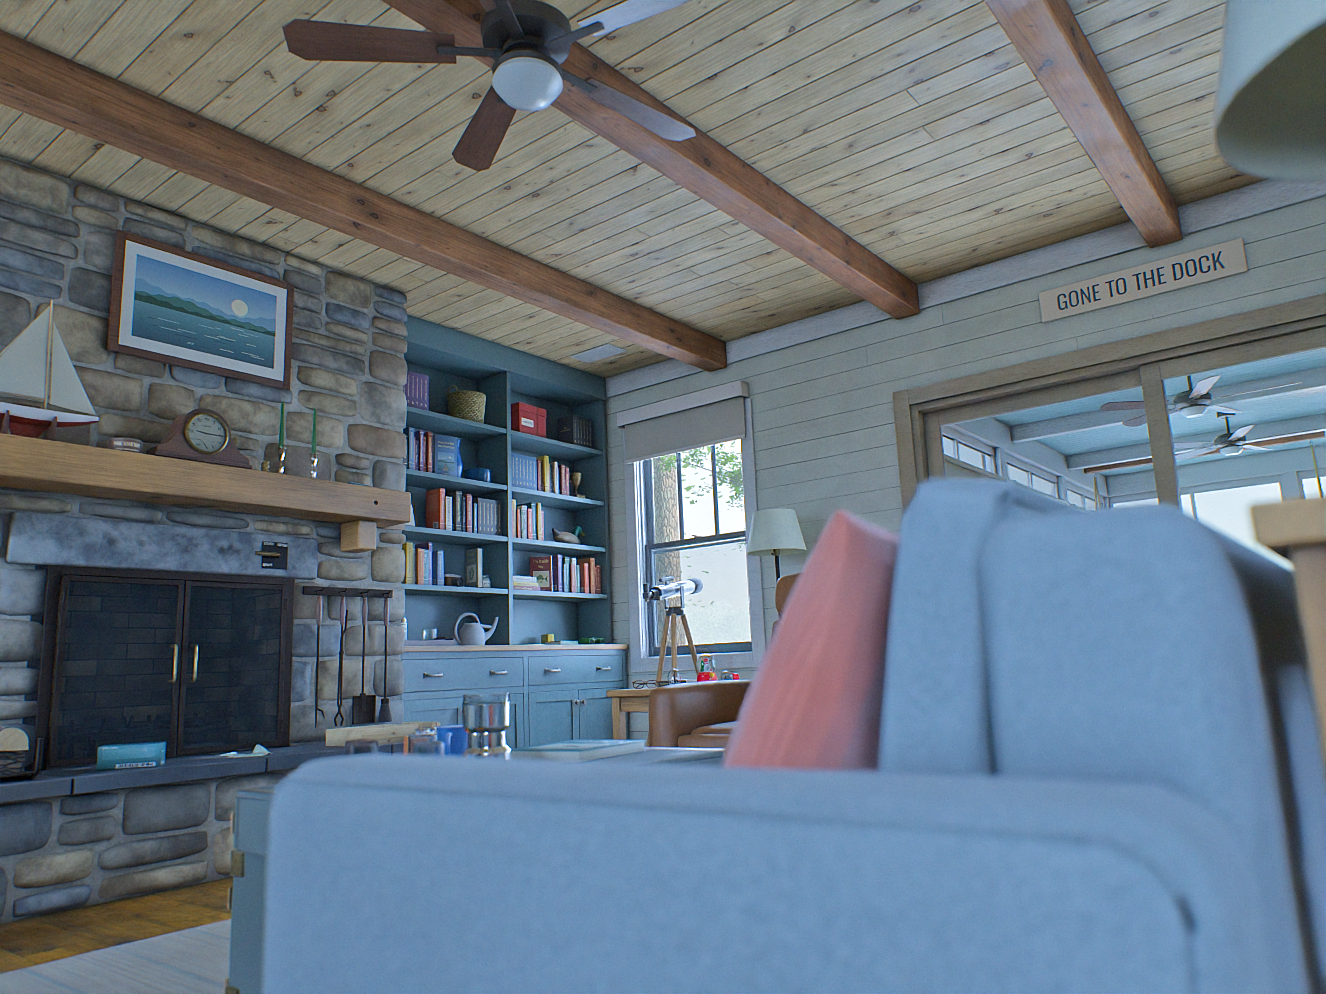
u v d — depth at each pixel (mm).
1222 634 607
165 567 3792
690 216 4288
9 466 3232
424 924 775
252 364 4205
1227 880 477
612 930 651
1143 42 3192
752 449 5740
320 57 2623
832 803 588
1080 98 3210
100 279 3763
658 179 3952
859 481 5281
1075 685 621
